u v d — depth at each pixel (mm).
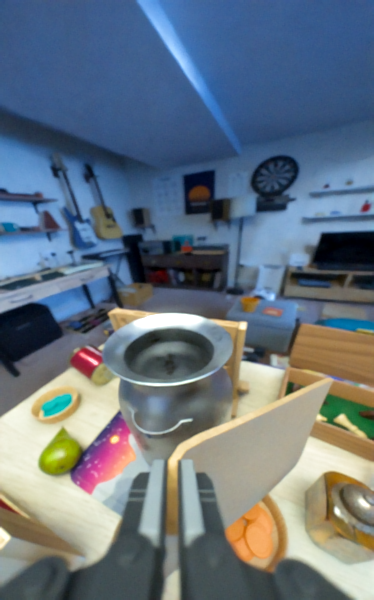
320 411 392
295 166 2031
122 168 2736
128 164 2715
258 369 520
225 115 1482
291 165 2039
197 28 802
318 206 2158
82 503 288
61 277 1586
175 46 830
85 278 1815
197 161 2309
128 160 2686
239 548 234
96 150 2329
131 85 993
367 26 842
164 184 2668
